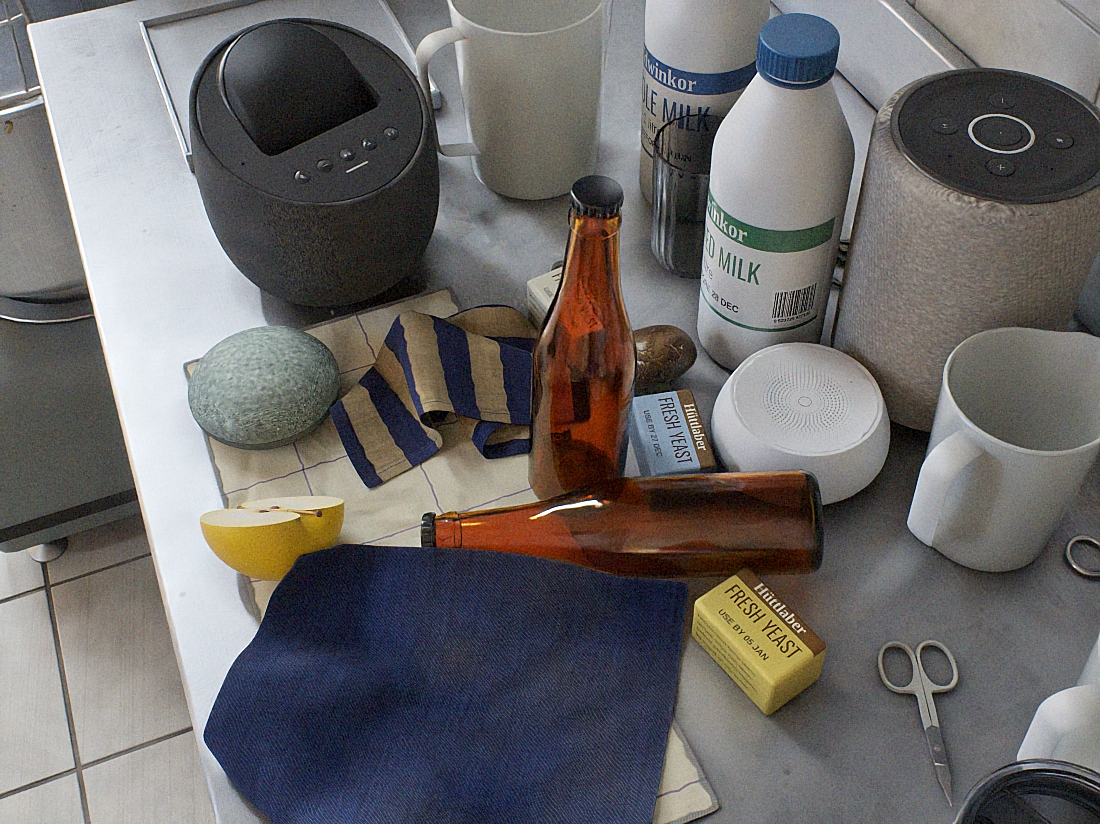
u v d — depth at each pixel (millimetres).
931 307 734
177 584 756
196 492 800
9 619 1796
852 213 961
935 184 689
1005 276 703
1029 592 739
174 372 869
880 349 782
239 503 792
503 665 711
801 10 1107
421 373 812
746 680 689
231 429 797
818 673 696
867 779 666
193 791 1622
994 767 669
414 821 635
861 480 762
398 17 1152
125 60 1116
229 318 902
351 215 812
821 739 681
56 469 1707
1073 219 678
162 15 1131
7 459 1661
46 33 1147
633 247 942
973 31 930
